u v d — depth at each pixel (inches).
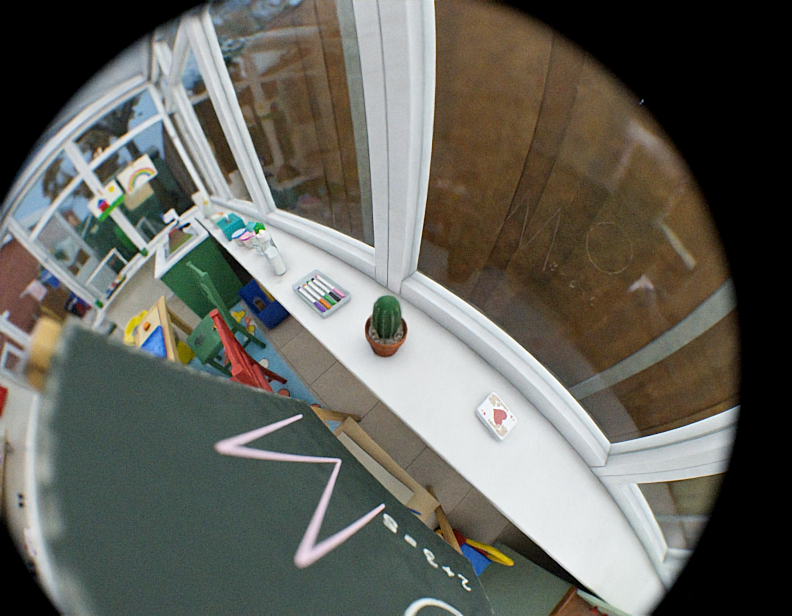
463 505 29.44
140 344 25.83
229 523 3.38
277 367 45.59
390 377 17.16
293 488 6.63
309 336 48.23
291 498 6.04
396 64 3.22
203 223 42.69
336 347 18.92
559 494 10.38
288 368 45.17
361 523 7.60
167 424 4.06
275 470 6.75
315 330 19.99
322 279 22.31
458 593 5.59
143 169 23.68
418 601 4.25
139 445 2.81
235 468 5.18
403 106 5.52
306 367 44.84
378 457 25.65
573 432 11.12
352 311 20.50
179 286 39.12
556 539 8.49
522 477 12.01
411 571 6.02
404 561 6.54
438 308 17.36
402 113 5.95
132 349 4.31
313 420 15.38
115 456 2.06
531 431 13.45
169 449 3.57
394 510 11.39
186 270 38.15
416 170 9.47
